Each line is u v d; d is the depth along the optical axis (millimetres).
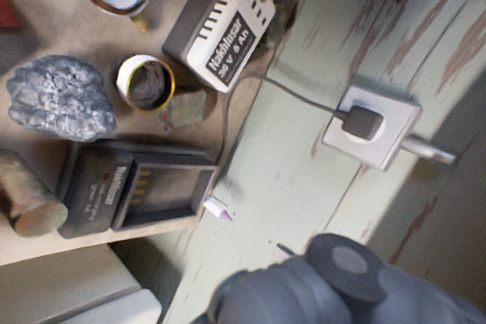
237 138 571
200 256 608
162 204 434
